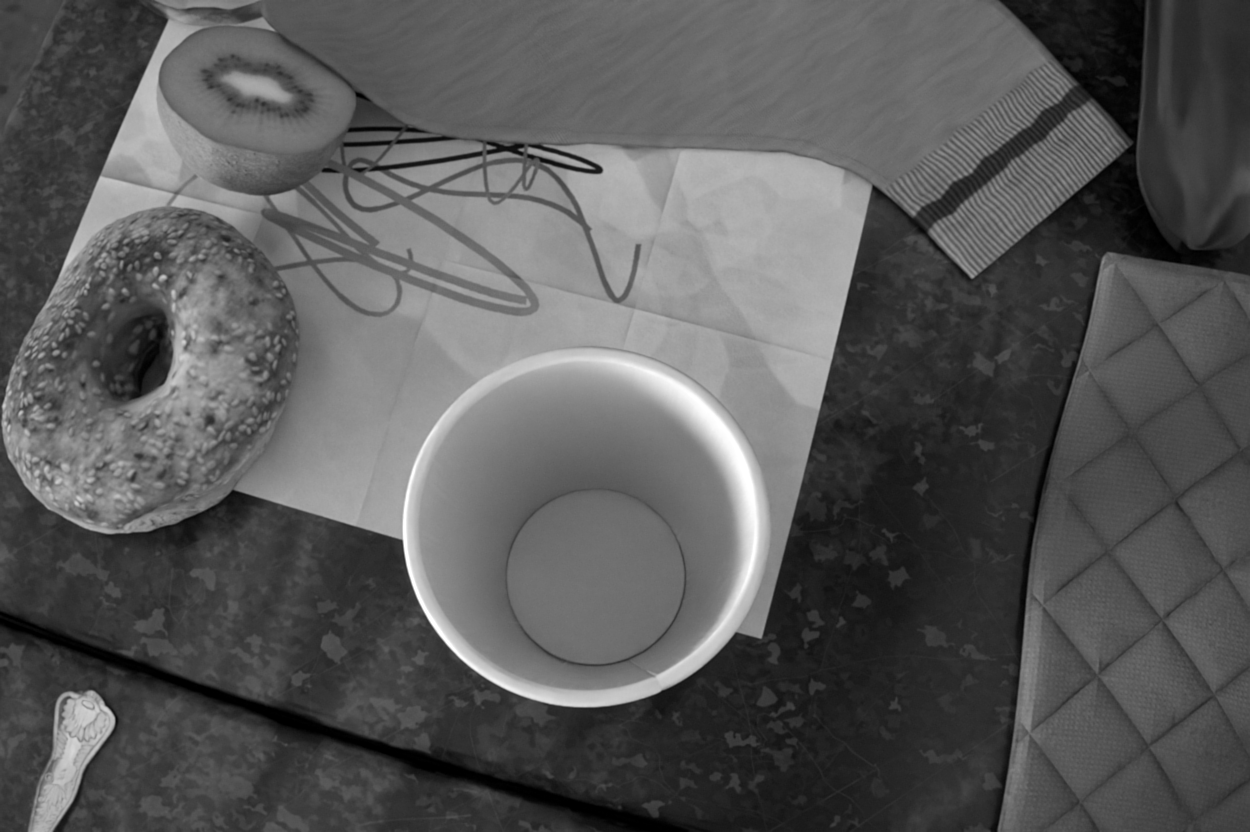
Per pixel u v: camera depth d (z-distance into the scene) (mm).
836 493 384
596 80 416
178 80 373
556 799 380
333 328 398
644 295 400
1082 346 394
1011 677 369
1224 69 412
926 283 400
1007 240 401
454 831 360
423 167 412
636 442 339
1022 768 356
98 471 354
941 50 419
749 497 293
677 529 369
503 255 404
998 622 373
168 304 369
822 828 359
